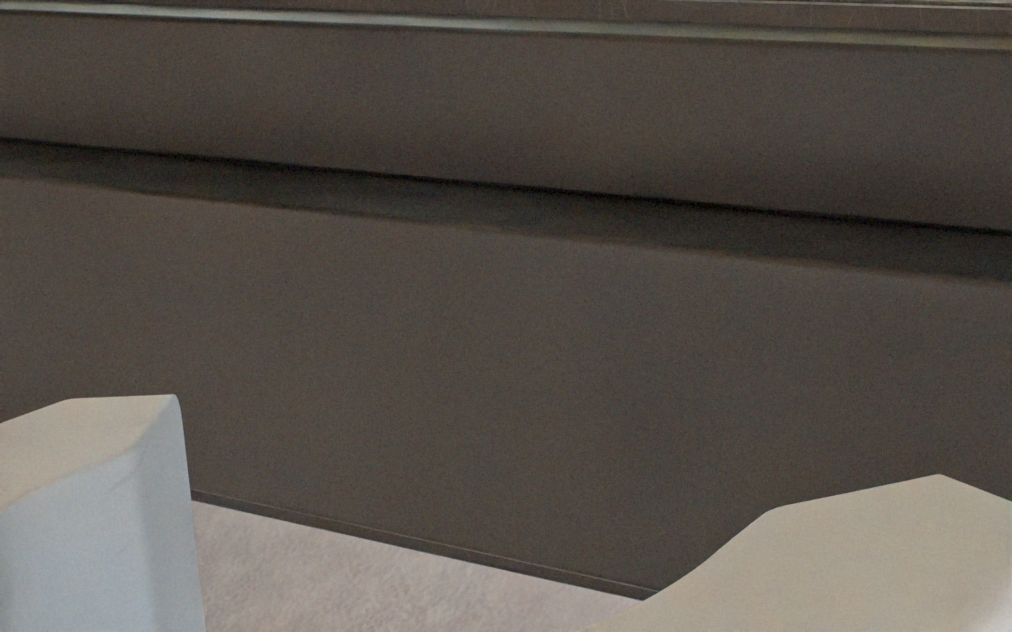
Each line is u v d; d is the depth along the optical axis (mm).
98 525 238
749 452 413
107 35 547
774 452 410
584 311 431
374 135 500
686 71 447
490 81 477
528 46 470
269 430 489
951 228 418
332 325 472
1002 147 408
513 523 451
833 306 397
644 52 452
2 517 223
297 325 478
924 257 397
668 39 448
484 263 444
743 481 415
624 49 455
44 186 520
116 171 525
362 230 462
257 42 517
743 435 413
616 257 424
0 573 223
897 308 389
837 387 399
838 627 198
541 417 442
